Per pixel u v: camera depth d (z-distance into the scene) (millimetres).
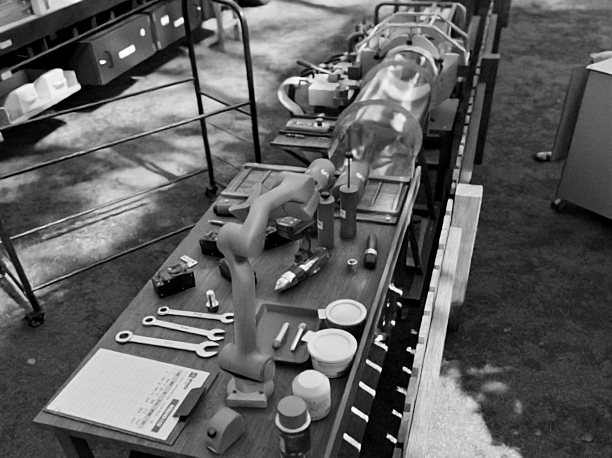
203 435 1326
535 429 2132
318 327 1562
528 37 6051
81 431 1346
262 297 1714
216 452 1279
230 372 1396
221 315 1646
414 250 2746
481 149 3766
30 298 2593
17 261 2470
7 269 2838
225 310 1672
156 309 1685
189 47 3026
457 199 2170
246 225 1172
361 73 3115
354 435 1925
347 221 1906
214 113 2726
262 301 1700
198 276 1805
